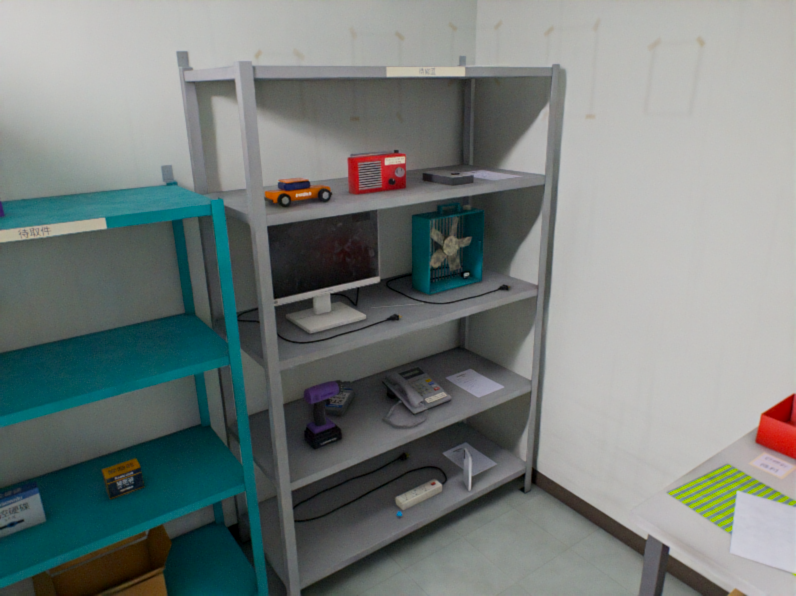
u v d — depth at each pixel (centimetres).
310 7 205.3
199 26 186.5
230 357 173.1
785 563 123.4
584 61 209.9
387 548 240.1
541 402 262.7
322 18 208.8
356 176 189.1
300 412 234.2
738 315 184.5
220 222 160.8
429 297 229.7
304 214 169.6
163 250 198.3
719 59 173.6
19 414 144.9
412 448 281.6
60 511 176.6
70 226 140.5
